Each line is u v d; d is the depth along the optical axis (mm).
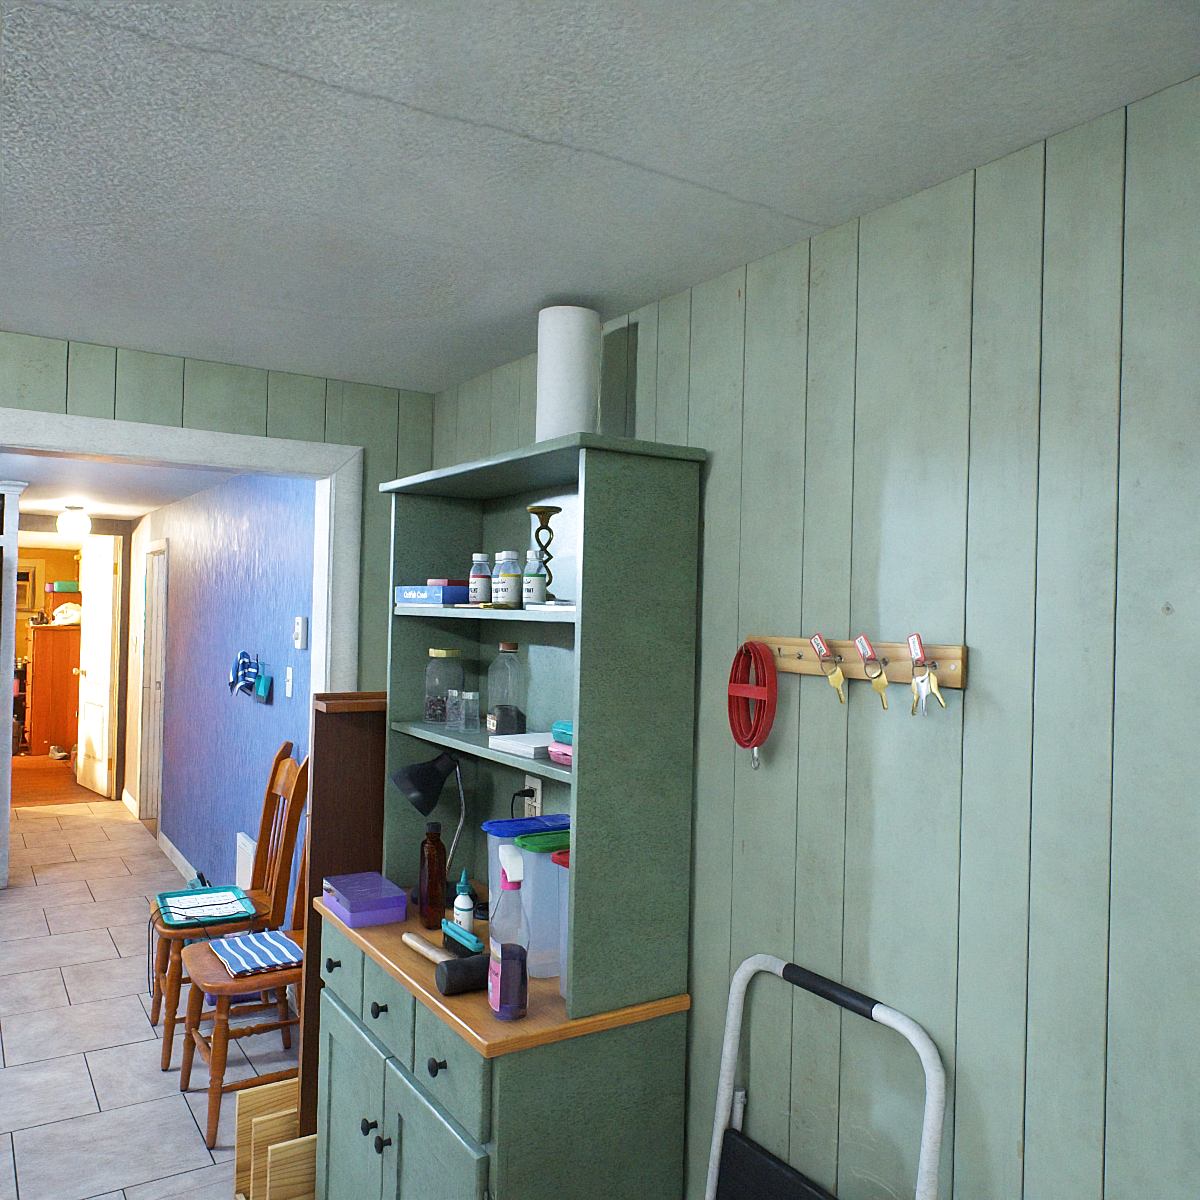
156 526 6713
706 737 1777
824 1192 1455
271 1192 2272
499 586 2022
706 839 1770
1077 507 1199
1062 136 1227
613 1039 1697
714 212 1502
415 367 2526
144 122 1262
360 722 2437
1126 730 1143
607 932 1689
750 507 1693
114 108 1228
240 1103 2526
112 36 1071
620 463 1696
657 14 1007
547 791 2198
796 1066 1570
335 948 2196
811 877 1553
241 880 4431
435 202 1490
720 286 1775
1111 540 1163
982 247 1320
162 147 1331
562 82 1142
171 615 6171
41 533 8931
